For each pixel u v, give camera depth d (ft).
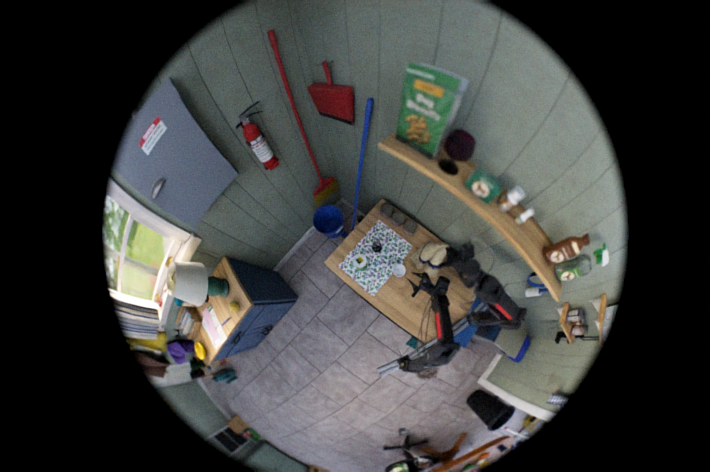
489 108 0.833
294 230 4.519
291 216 4.016
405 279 2.799
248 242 3.145
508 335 2.195
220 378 2.311
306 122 2.463
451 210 2.340
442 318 1.621
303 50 1.183
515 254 1.770
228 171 1.596
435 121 1.046
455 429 2.087
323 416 2.885
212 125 1.106
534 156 0.781
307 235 5.267
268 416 2.499
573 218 0.636
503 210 1.191
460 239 2.691
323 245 5.296
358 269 2.631
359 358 3.924
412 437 2.241
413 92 0.942
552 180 0.729
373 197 3.967
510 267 2.023
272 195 3.023
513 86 0.475
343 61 1.248
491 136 1.041
